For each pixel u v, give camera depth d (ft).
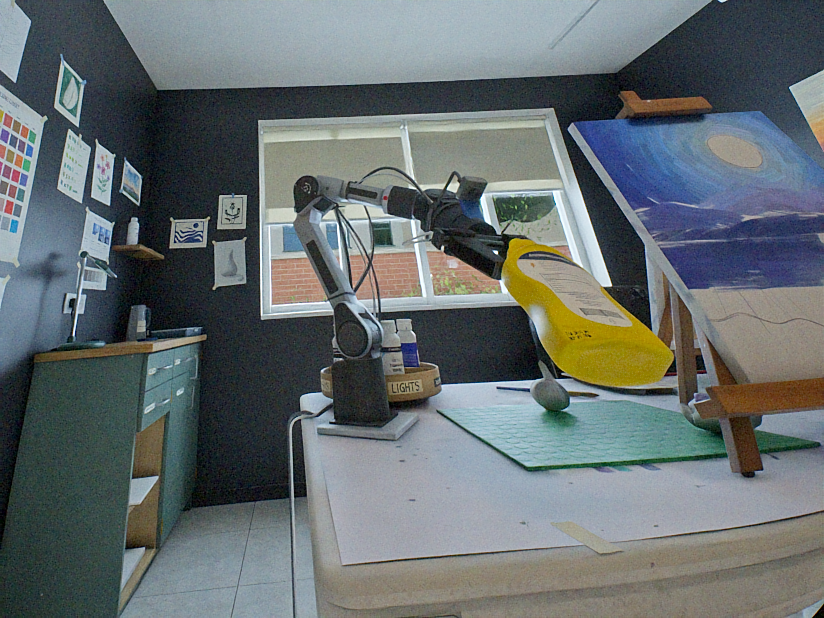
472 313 8.817
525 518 1.169
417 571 0.964
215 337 8.459
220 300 8.721
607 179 2.033
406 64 10.114
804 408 1.361
